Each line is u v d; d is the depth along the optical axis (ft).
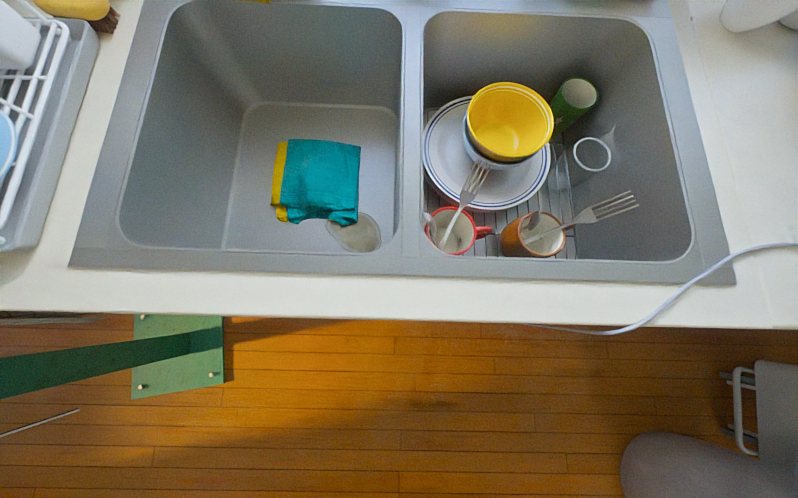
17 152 1.017
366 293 0.952
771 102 1.167
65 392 3.558
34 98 1.068
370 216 1.658
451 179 1.540
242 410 3.562
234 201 1.660
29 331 3.707
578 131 1.667
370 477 3.433
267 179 1.699
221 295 0.939
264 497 3.360
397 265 0.964
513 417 3.621
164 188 1.181
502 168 1.409
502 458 3.514
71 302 0.922
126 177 1.013
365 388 3.654
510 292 0.965
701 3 1.279
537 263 0.978
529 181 1.538
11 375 1.952
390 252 0.974
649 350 3.848
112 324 3.752
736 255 0.996
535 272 0.971
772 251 1.021
